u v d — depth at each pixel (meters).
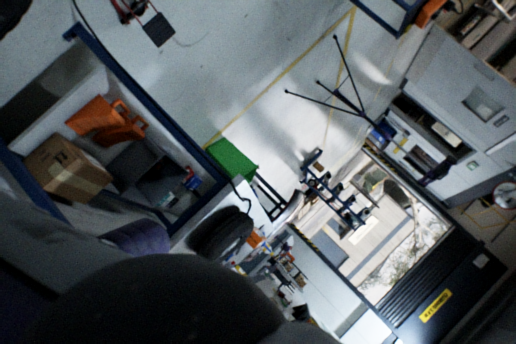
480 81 6.127
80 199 1.604
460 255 10.444
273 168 5.322
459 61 6.164
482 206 10.828
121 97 1.551
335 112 5.573
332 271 10.787
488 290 10.165
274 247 4.565
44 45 1.376
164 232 0.107
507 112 6.164
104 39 1.557
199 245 1.379
